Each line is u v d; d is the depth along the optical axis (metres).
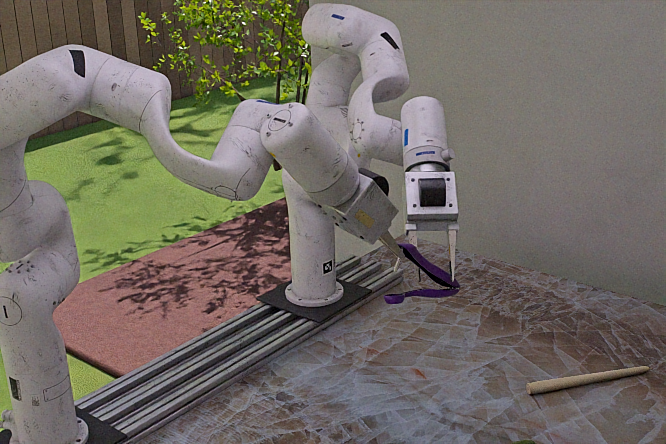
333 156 1.152
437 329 1.866
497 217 2.378
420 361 1.749
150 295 4.565
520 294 2.004
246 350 1.793
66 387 1.423
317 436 1.529
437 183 1.409
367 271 2.069
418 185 1.430
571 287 2.030
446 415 1.576
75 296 4.575
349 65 1.837
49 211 1.363
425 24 2.339
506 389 1.648
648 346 1.777
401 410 1.594
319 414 1.590
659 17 1.946
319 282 1.893
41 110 1.131
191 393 1.608
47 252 1.411
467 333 1.847
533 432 1.522
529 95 2.208
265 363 1.752
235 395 1.653
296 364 1.750
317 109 1.822
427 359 1.755
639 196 2.103
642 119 2.041
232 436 1.535
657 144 2.036
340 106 1.820
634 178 2.097
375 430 1.540
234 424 1.568
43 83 1.119
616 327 1.852
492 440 1.504
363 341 1.827
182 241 5.210
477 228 2.431
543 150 2.229
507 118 2.267
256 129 1.161
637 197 2.107
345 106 1.818
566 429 1.527
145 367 1.696
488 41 2.235
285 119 1.120
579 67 2.101
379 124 1.523
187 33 8.426
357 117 1.548
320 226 1.849
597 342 1.797
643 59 1.997
